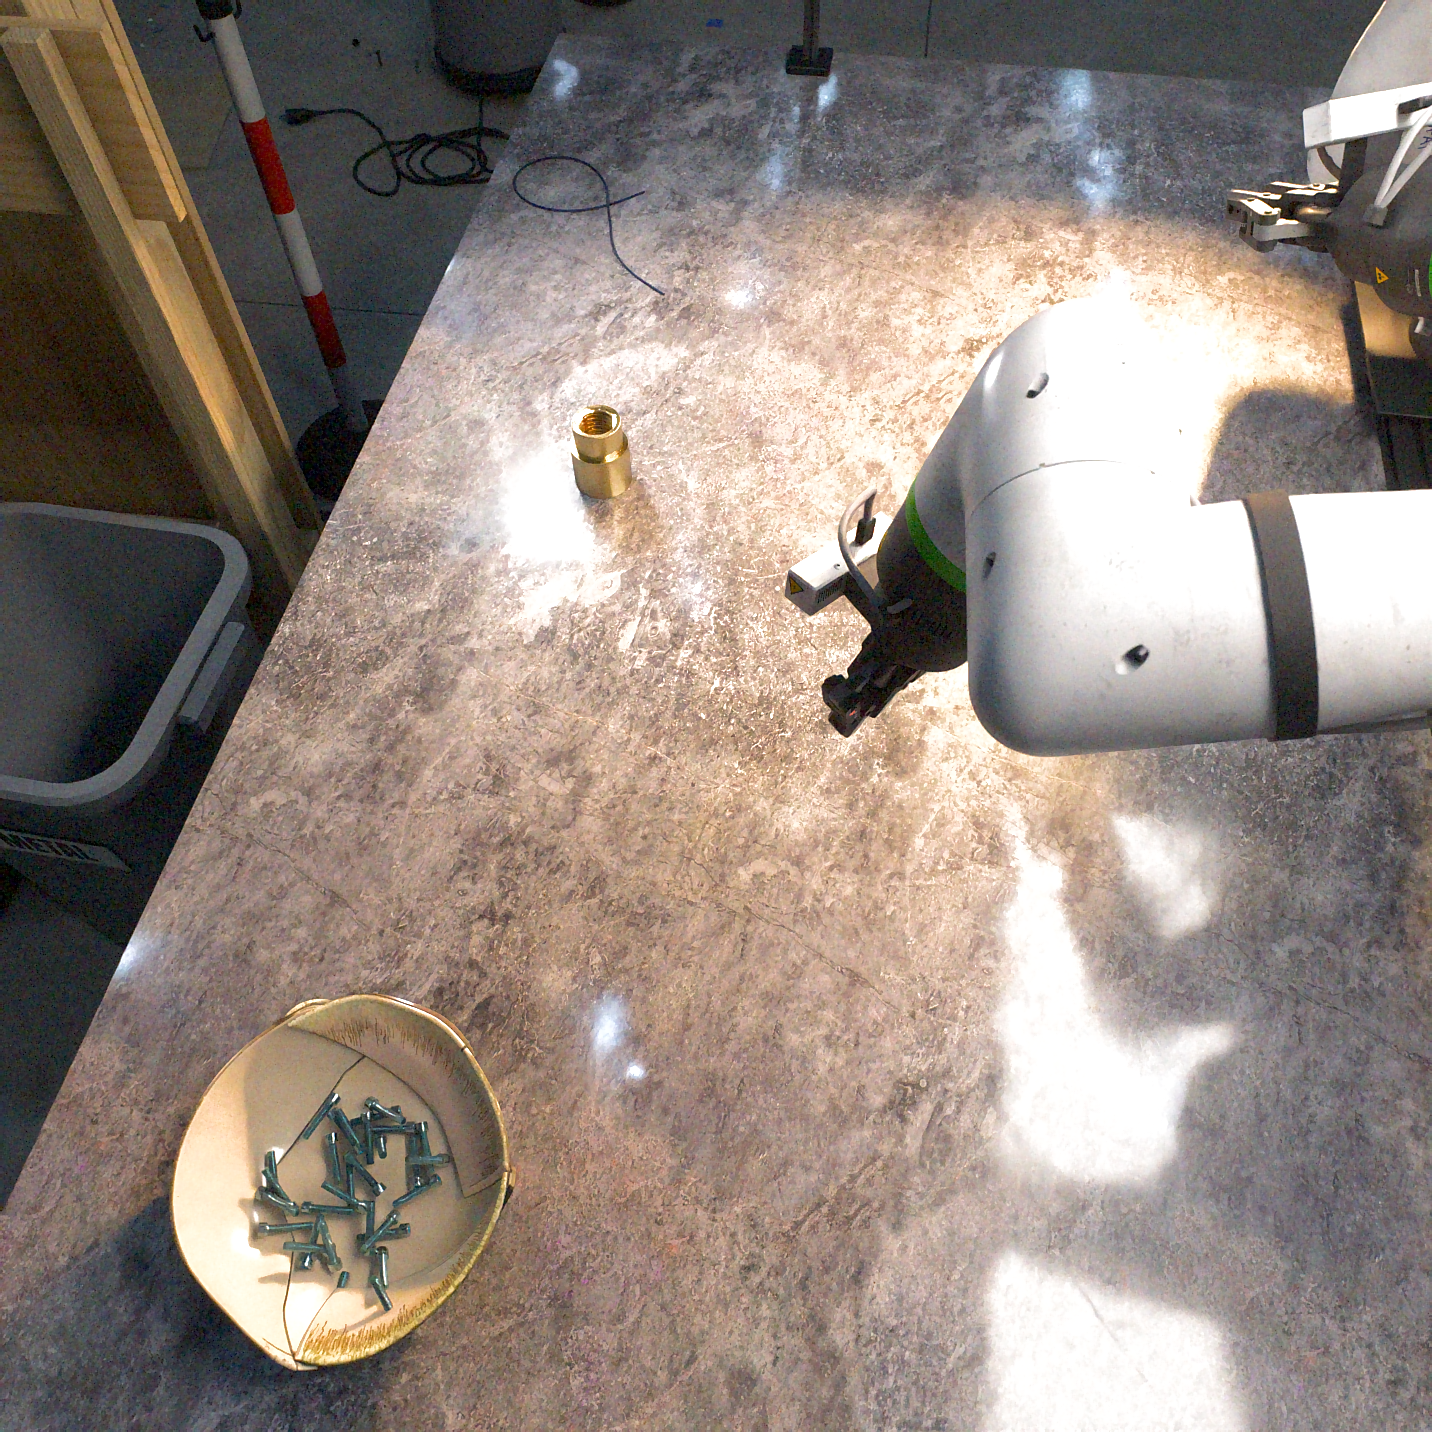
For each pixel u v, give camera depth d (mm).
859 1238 889
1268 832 1067
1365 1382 831
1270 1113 933
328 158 3137
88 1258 890
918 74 1760
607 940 1022
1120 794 1091
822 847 1067
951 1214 897
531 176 1636
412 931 1030
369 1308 841
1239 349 1418
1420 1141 919
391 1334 806
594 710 1152
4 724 1675
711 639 1196
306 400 2629
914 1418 825
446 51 3190
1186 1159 915
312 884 1056
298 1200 904
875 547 811
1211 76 3279
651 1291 872
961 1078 953
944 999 988
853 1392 834
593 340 1447
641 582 1238
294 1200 892
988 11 3489
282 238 2106
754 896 1042
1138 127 1675
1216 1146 920
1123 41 3386
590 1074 960
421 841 1077
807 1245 887
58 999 1883
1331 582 488
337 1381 843
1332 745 1116
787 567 1246
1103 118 1689
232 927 1035
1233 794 1089
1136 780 1099
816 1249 885
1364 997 983
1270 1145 920
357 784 1111
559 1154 926
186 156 3138
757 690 1161
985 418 601
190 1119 876
